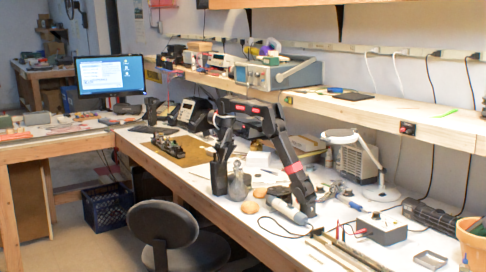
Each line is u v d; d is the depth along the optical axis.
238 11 3.019
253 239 1.714
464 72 1.723
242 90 2.522
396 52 1.876
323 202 1.914
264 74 2.171
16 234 3.031
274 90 2.204
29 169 3.438
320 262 1.464
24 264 3.304
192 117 3.123
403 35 1.930
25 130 3.297
